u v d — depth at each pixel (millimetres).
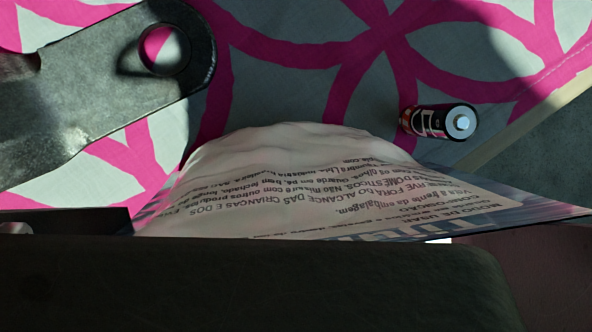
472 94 216
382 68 209
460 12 211
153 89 190
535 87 220
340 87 208
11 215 70
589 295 69
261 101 204
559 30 218
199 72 191
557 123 1088
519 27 216
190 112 201
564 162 1103
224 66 200
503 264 97
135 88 189
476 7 212
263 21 200
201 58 191
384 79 210
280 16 201
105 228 106
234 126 204
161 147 201
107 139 198
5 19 187
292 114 206
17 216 71
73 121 187
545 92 221
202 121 202
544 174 1100
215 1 197
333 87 207
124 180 201
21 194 196
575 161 1106
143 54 196
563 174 1106
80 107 187
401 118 208
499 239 99
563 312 75
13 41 189
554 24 218
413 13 208
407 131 205
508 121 220
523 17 215
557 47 219
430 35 210
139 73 188
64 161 190
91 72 186
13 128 174
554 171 1102
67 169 197
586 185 1117
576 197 1118
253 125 205
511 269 93
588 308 69
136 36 186
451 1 209
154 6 186
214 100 202
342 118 210
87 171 198
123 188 201
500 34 215
